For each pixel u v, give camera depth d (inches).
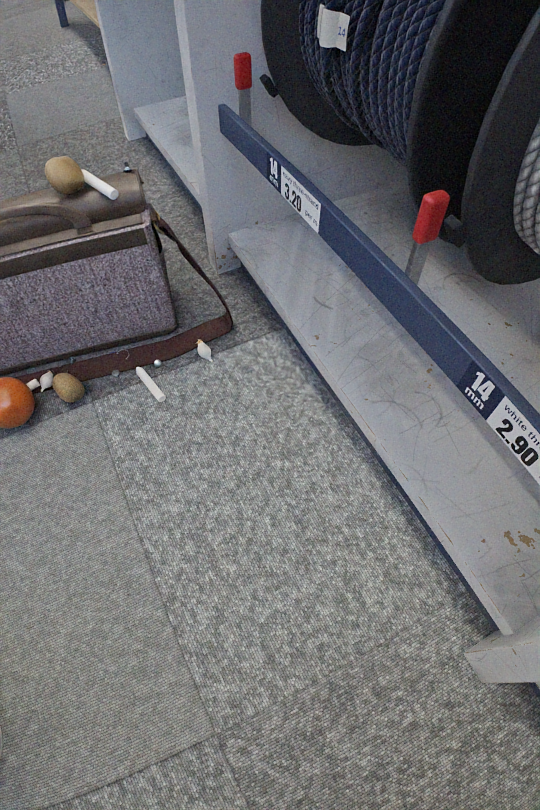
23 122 50.46
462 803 16.28
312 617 20.81
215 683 19.29
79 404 27.58
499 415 13.57
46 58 64.32
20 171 43.60
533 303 27.33
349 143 27.11
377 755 17.56
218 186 28.02
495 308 27.08
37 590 21.49
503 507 20.15
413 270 15.52
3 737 17.77
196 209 38.59
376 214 32.41
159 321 29.06
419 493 20.63
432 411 23.06
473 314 26.80
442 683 19.05
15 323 25.42
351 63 17.55
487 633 20.14
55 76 58.99
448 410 23.08
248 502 23.98
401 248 30.24
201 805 16.59
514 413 12.92
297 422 26.66
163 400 27.57
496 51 13.17
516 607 17.73
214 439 26.11
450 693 18.80
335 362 24.90
